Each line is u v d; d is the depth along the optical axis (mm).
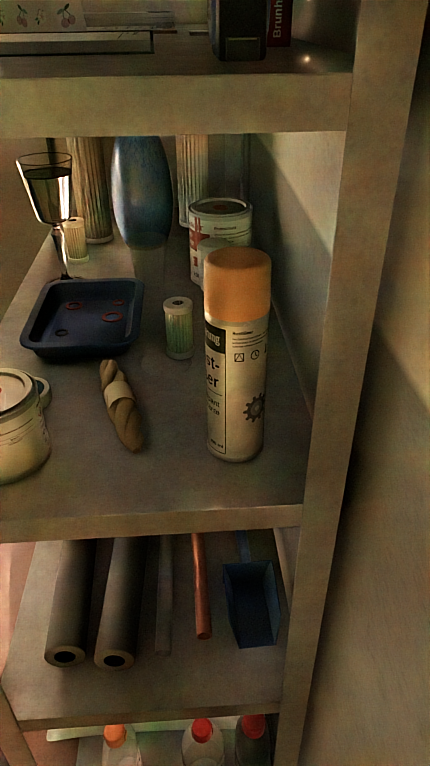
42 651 757
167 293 857
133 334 691
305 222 656
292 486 513
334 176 522
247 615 796
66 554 830
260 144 989
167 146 1250
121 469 534
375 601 457
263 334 472
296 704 703
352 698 541
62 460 545
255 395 502
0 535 492
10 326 774
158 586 823
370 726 488
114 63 359
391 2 283
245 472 529
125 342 676
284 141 762
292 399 625
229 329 457
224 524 503
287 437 571
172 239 1054
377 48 294
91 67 337
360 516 489
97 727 1136
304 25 612
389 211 345
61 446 563
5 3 584
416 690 378
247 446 532
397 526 399
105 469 534
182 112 307
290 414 603
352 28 446
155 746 1144
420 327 340
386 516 422
